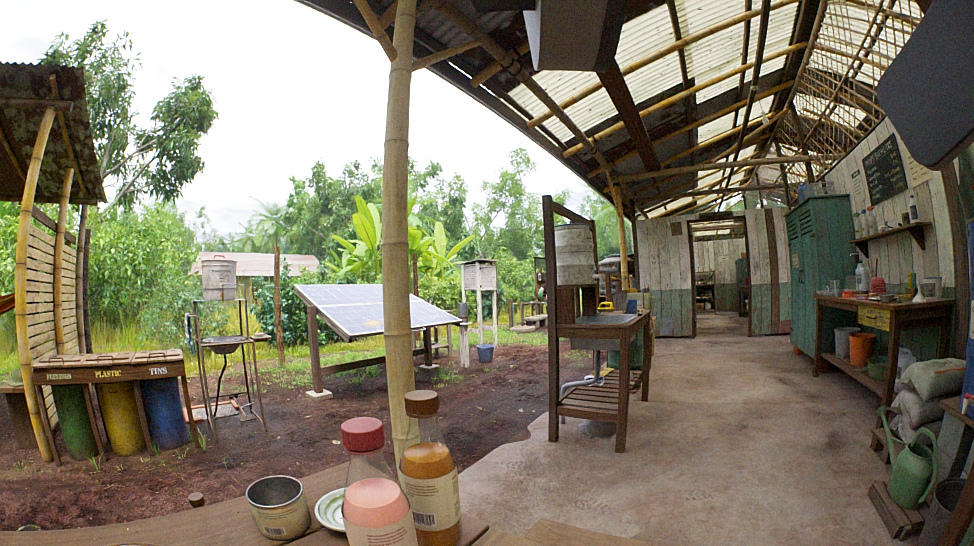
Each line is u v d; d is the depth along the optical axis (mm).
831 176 2222
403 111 1174
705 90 2969
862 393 1370
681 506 1063
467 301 9758
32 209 635
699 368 3166
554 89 2700
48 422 548
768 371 2556
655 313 5362
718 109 3414
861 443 880
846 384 1634
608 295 3317
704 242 8448
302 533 270
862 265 1684
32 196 568
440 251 14526
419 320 3354
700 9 1775
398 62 1170
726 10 1743
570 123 2918
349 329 2638
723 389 2386
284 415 2262
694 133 4012
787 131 3925
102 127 4070
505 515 1210
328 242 21910
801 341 2605
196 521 227
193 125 7083
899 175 1009
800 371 2292
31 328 643
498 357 4767
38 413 511
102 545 98
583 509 1198
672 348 4388
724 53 2322
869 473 646
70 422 707
